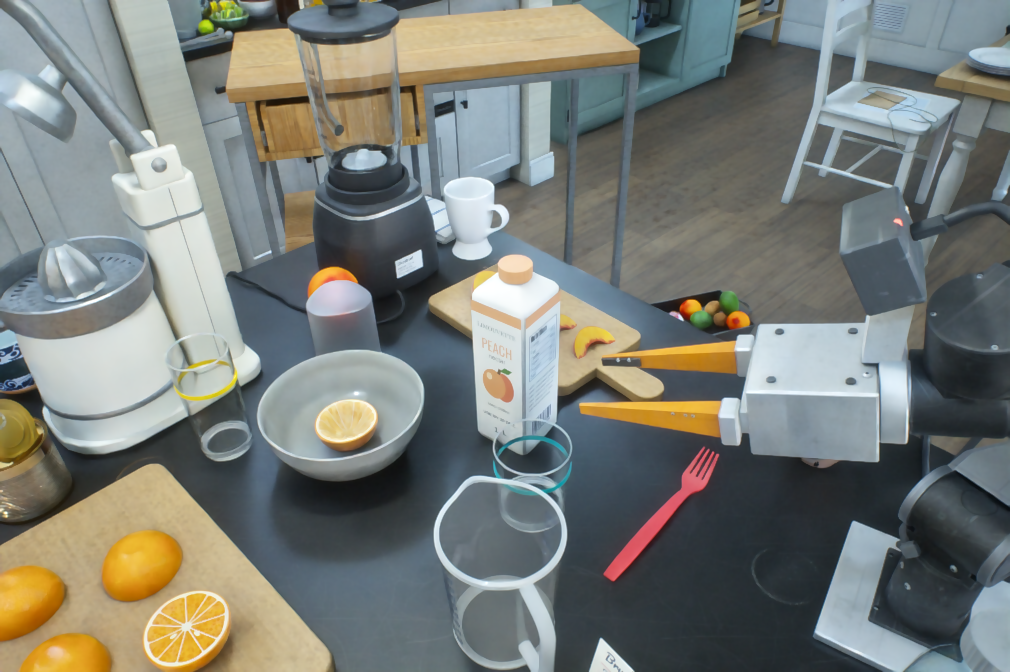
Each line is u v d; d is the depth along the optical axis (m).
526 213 3.330
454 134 3.151
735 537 0.787
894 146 3.816
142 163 0.815
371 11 0.989
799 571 0.753
